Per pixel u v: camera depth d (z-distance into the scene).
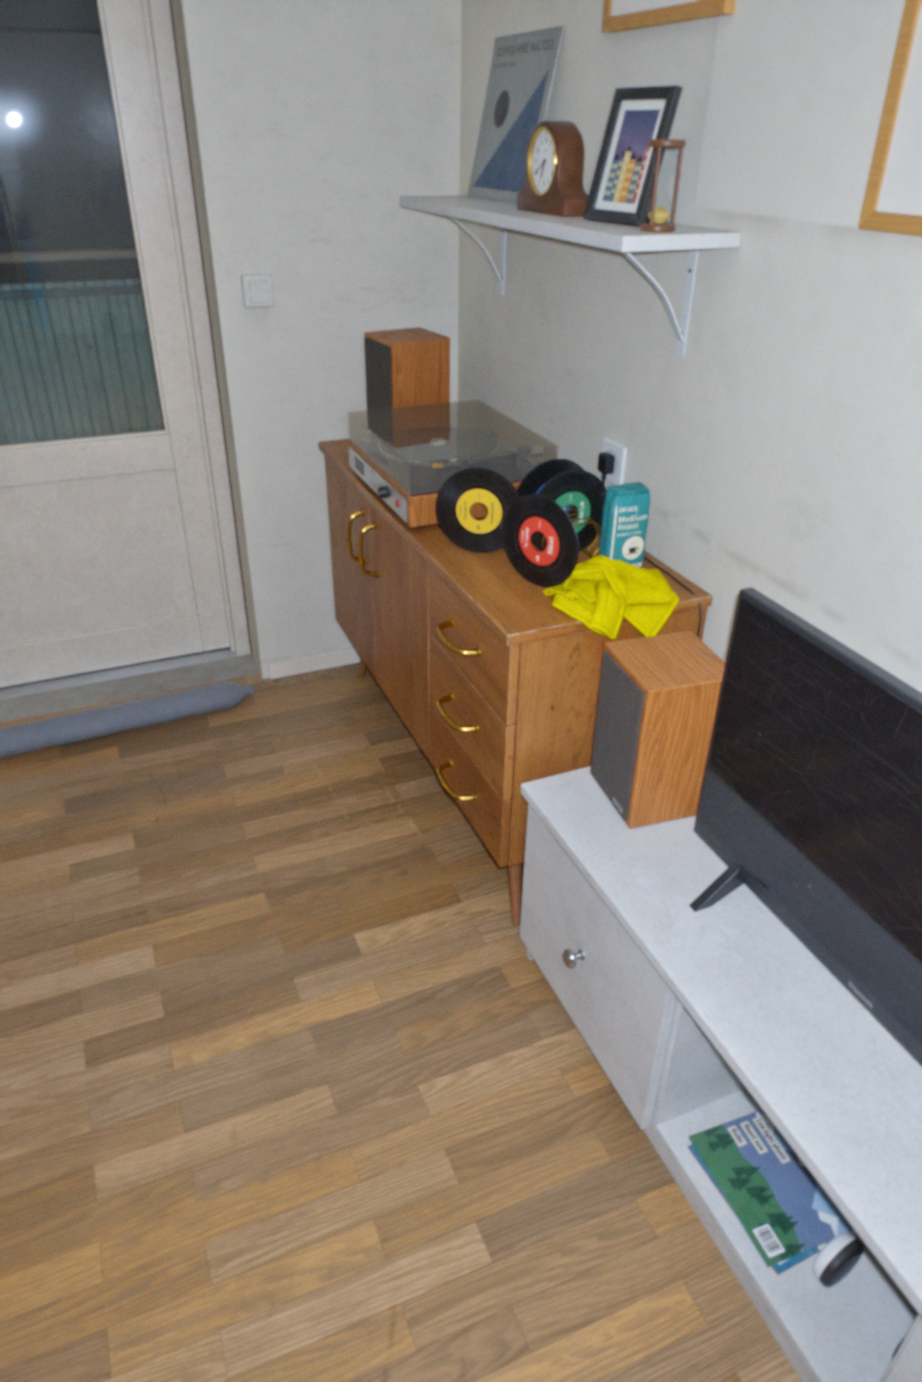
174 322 2.447
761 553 1.549
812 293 1.335
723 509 1.619
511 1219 1.433
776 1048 1.181
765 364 1.453
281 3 2.012
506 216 1.691
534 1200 1.459
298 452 2.524
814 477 1.403
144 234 2.320
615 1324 1.308
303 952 1.894
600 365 1.897
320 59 2.092
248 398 2.401
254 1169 1.498
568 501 1.743
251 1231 1.414
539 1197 1.463
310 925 1.958
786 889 1.281
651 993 1.369
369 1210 1.443
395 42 2.133
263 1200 1.455
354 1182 1.481
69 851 2.151
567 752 1.735
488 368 2.397
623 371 1.824
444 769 2.035
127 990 1.806
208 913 1.985
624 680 1.463
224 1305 1.325
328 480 2.494
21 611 2.678
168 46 2.108
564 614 1.597
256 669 2.883
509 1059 1.680
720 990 1.260
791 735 1.207
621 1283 1.355
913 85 1.106
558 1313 1.320
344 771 2.429
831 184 1.266
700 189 1.513
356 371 2.476
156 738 2.552
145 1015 1.756
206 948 1.901
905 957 1.095
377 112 2.190
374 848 2.170
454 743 1.935
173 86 2.149
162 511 2.694
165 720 2.597
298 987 1.817
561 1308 1.325
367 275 2.365
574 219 1.623
